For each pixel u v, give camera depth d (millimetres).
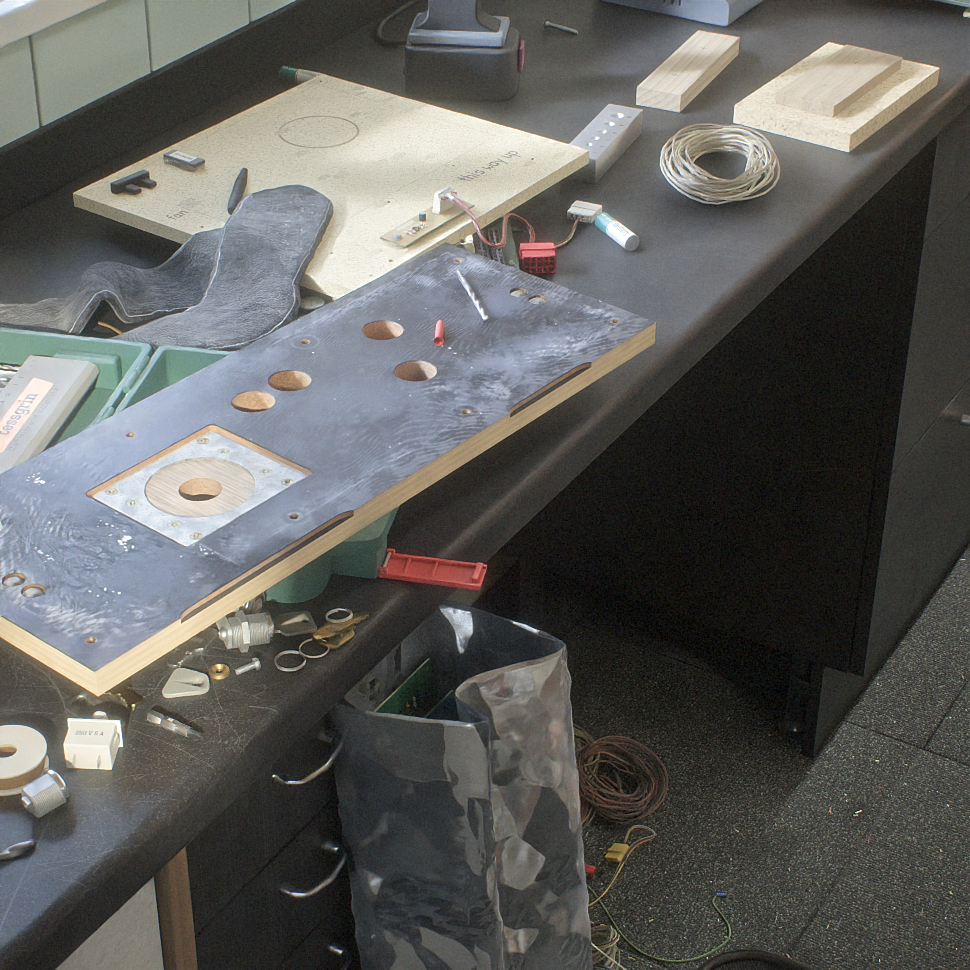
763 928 2307
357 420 1363
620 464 2485
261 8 1981
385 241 1634
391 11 2174
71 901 1066
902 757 2557
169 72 1877
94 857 1089
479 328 1472
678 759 2549
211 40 1927
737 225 1744
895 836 2436
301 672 1224
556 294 1517
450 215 1665
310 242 1611
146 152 1860
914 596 2551
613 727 2600
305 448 1332
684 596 2532
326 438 1343
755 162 1810
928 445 2394
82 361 1483
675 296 1634
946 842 2428
